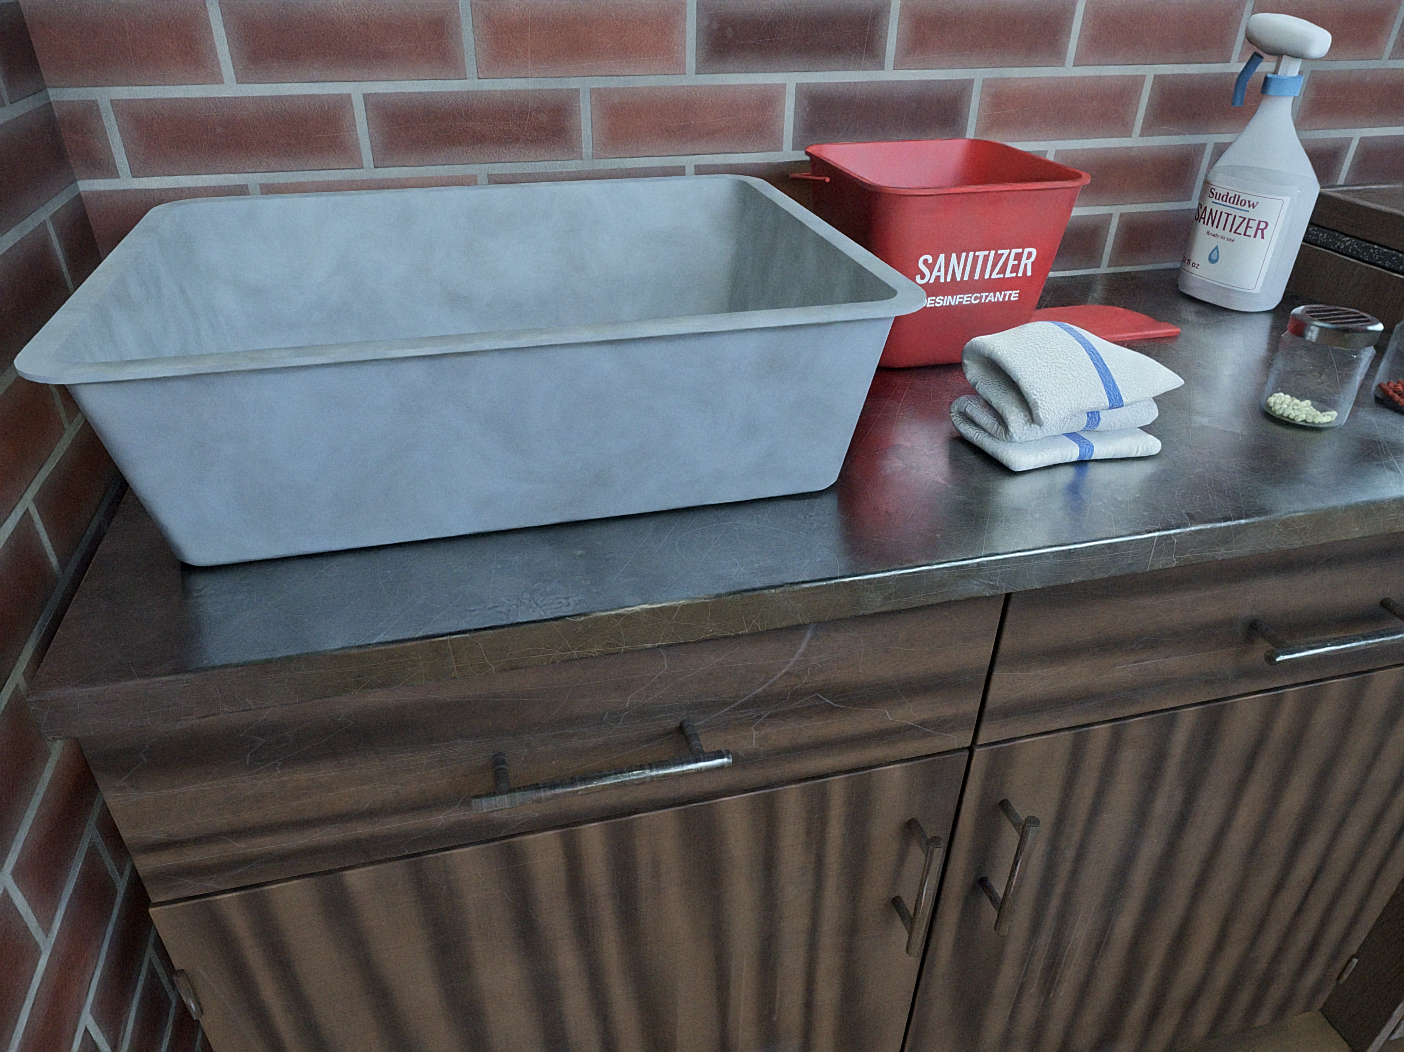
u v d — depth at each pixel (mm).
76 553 744
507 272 880
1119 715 771
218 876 618
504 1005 767
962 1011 963
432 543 629
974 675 701
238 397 530
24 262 718
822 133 987
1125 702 764
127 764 555
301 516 591
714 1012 849
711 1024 858
